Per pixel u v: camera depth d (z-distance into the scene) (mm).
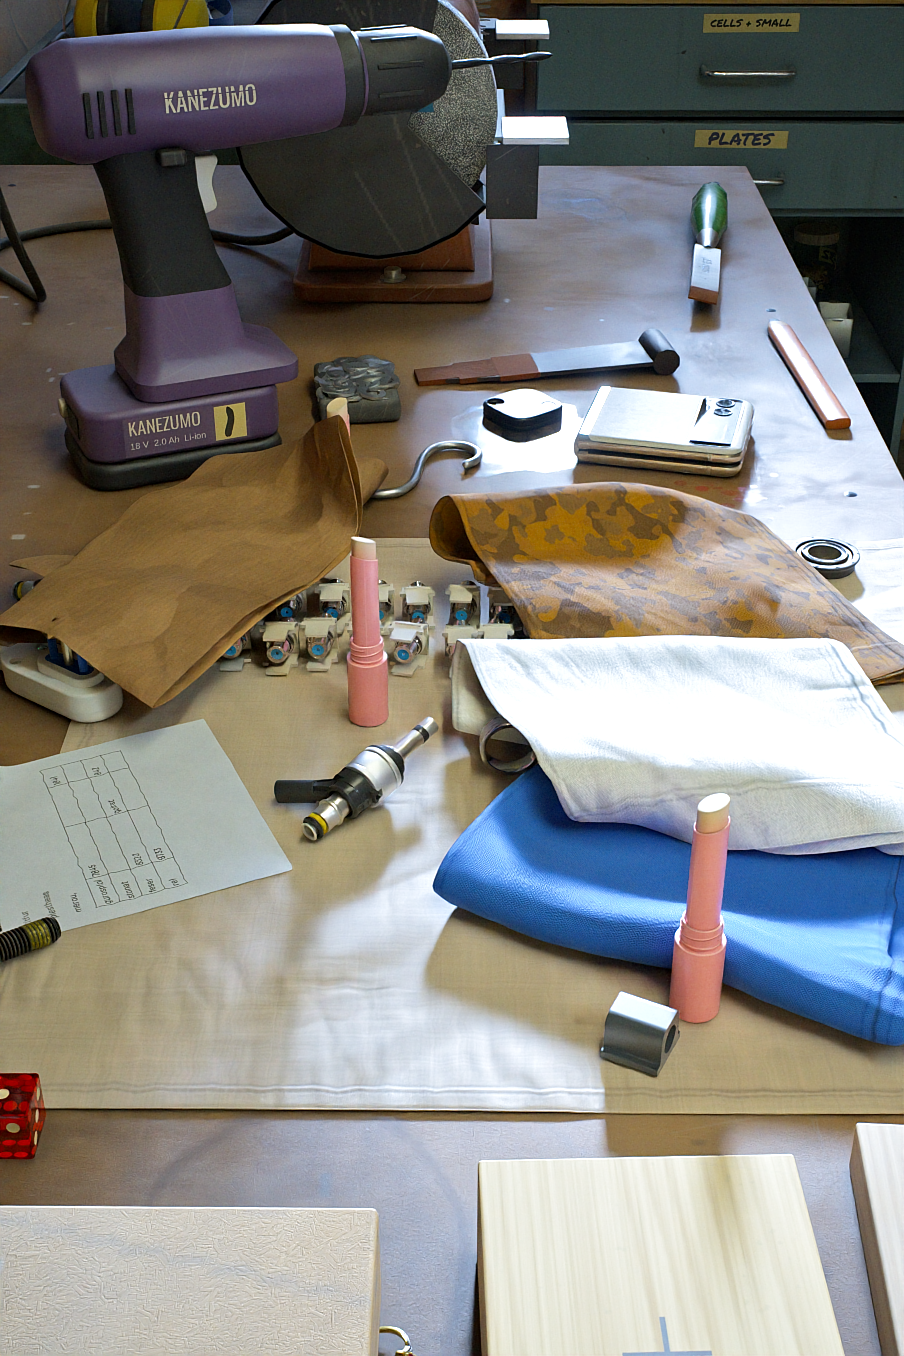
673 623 766
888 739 694
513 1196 468
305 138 1038
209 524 821
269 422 947
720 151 2410
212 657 734
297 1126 540
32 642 746
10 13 1815
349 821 675
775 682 726
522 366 1070
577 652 727
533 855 629
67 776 701
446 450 977
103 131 840
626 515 822
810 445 983
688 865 637
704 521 835
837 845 634
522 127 1054
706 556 810
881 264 2725
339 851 659
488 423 1009
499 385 1060
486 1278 445
